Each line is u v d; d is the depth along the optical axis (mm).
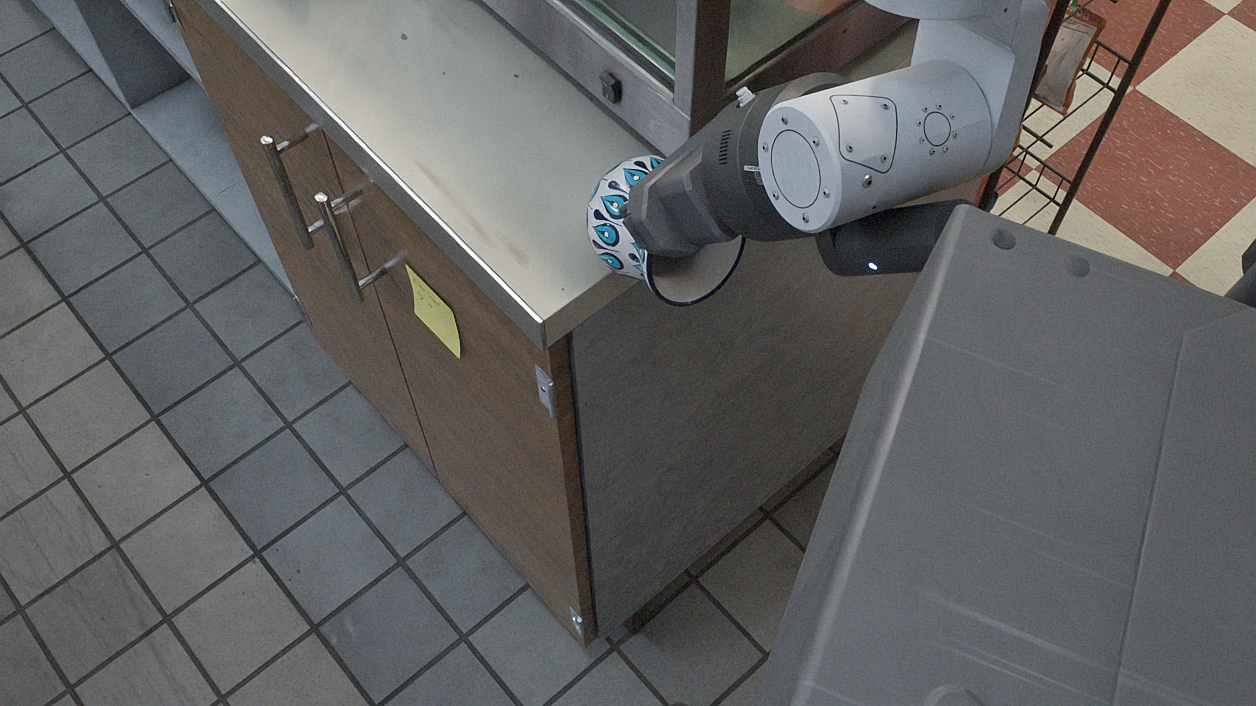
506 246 930
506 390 1121
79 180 2164
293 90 1051
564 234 936
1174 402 286
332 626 1716
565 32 960
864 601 258
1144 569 264
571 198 955
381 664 1686
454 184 964
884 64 1031
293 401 1915
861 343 1517
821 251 649
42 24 2380
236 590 1747
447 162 977
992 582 262
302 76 1030
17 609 1734
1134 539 270
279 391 1925
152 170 2175
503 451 1283
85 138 2218
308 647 1700
